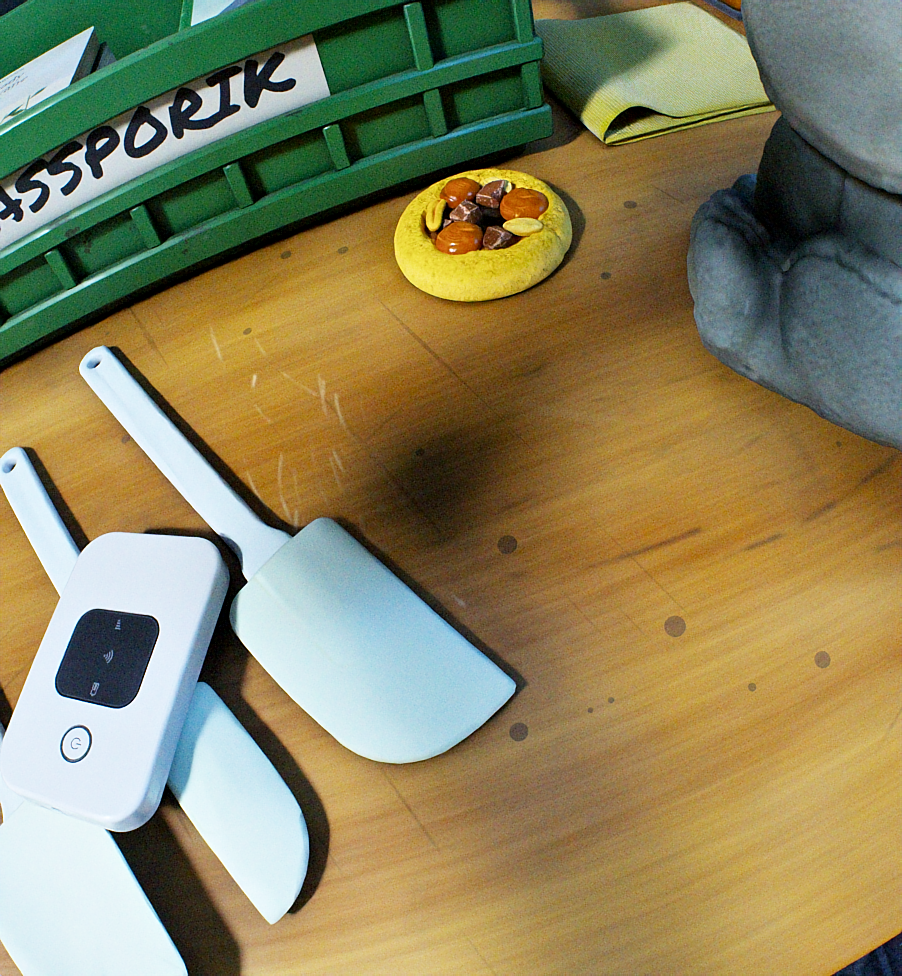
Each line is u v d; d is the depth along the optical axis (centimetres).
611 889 18.3
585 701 21.4
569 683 21.8
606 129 35.0
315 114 30.6
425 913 18.8
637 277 30.3
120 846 21.0
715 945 16.8
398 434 28.0
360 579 24.2
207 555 24.5
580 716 21.2
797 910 16.8
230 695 23.4
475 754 21.1
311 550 25.0
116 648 22.6
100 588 24.2
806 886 17.1
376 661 22.4
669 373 27.3
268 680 23.5
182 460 28.4
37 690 21.8
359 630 22.9
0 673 25.3
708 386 26.6
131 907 18.4
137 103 27.3
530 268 30.1
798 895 17.0
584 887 18.5
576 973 17.2
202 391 31.3
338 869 19.8
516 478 26.0
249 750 21.4
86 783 19.5
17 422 33.0
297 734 22.4
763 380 24.7
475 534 25.1
